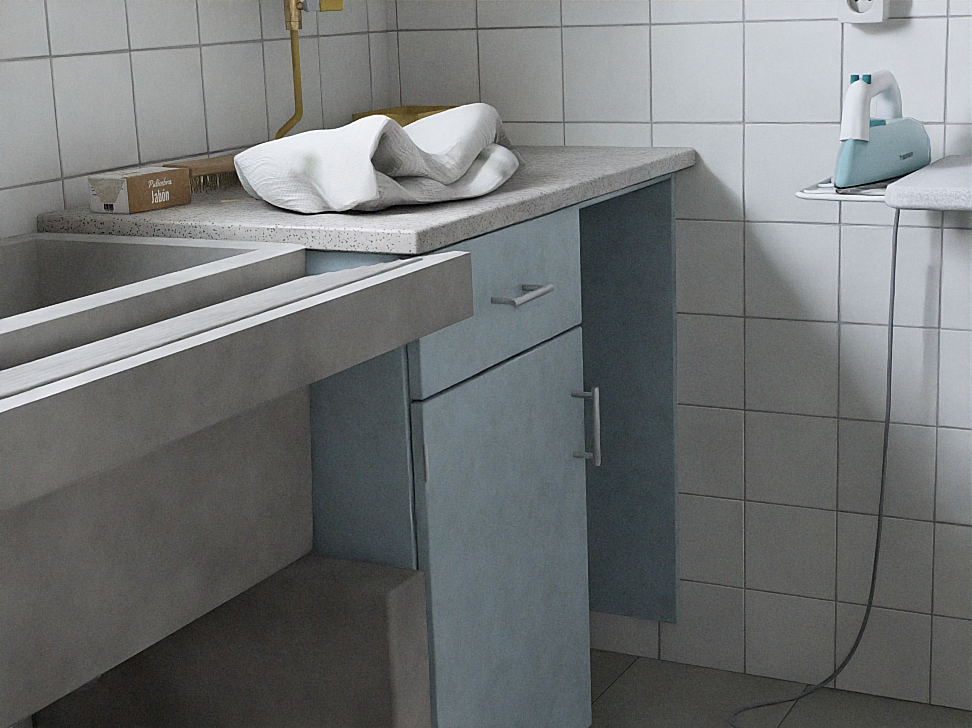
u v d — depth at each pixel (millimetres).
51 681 1478
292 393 1790
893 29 2334
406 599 1762
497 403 1978
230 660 1853
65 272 1921
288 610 1797
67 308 1476
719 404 2589
